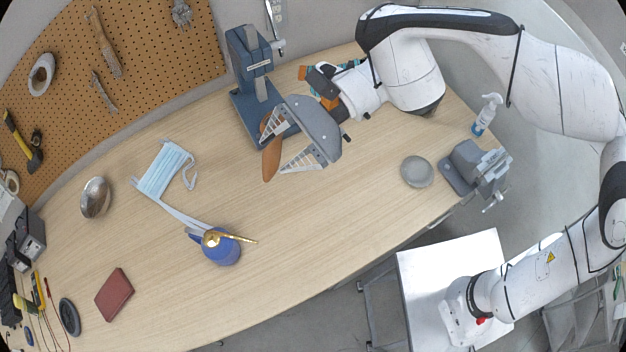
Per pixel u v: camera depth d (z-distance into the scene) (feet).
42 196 2.136
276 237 2.180
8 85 0.696
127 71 2.006
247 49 1.976
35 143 1.521
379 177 2.432
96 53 1.602
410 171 2.422
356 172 2.455
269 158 1.477
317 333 4.338
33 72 0.893
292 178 2.426
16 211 1.676
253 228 2.213
